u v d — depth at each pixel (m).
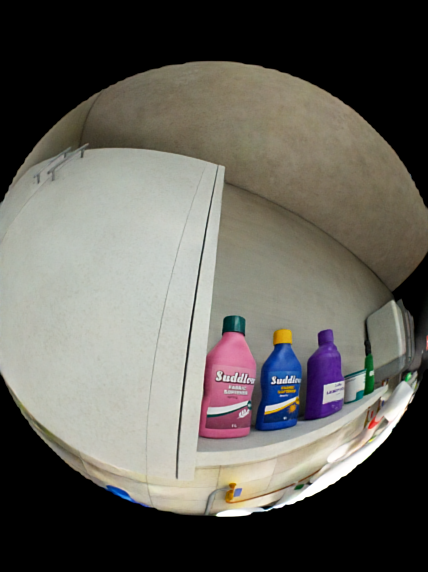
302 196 0.978
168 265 0.223
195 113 0.585
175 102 0.501
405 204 0.565
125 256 0.208
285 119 0.543
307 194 0.956
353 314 0.847
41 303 0.138
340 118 0.339
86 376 0.131
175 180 0.319
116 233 0.218
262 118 0.576
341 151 0.589
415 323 1.391
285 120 0.550
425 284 1.156
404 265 1.151
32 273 0.143
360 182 0.716
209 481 0.269
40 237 0.166
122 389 0.140
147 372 0.158
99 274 0.185
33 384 0.086
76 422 0.096
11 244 0.128
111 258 0.200
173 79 0.305
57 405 0.094
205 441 0.234
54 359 0.120
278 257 0.793
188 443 0.131
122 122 0.563
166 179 0.312
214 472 0.297
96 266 0.188
